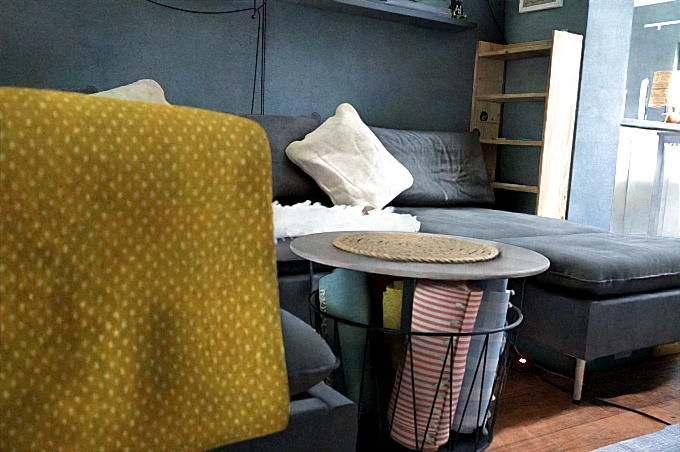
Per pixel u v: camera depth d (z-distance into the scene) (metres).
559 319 1.844
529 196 3.461
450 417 1.386
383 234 1.678
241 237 0.742
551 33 3.320
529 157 3.456
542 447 1.564
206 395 0.738
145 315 0.696
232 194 0.736
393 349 1.546
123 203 0.676
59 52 2.438
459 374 1.432
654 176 3.836
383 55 3.198
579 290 1.820
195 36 2.699
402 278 1.676
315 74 3.015
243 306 0.745
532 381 2.014
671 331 1.984
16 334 0.632
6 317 0.626
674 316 1.982
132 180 0.679
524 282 1.511
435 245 1.545
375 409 1.521
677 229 4.355
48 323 0.647
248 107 2.863
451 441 1.516
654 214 3.840
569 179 3.246
